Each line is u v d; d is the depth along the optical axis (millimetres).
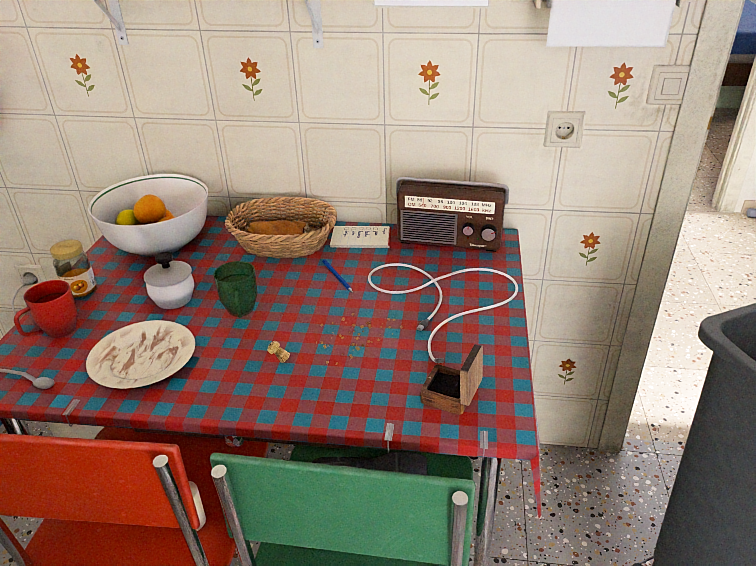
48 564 1194
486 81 1398
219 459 928
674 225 1519
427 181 1454
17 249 1819
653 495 1828
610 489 1847
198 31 1416
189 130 1550
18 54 1498
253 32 1402
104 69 1492
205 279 1417
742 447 1048
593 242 1583
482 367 1090
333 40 1390
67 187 1683
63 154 1630
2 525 1106
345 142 1517
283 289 1379
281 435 1050
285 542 1016
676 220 1511
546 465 1921
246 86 1471
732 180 3083
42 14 1439
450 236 1482
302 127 1510
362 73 1422
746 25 4102
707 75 1326
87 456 970
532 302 1703
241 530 1007
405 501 916
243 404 1097
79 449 962
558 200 1532
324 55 1410
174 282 1286
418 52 1382
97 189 1675
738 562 1133
